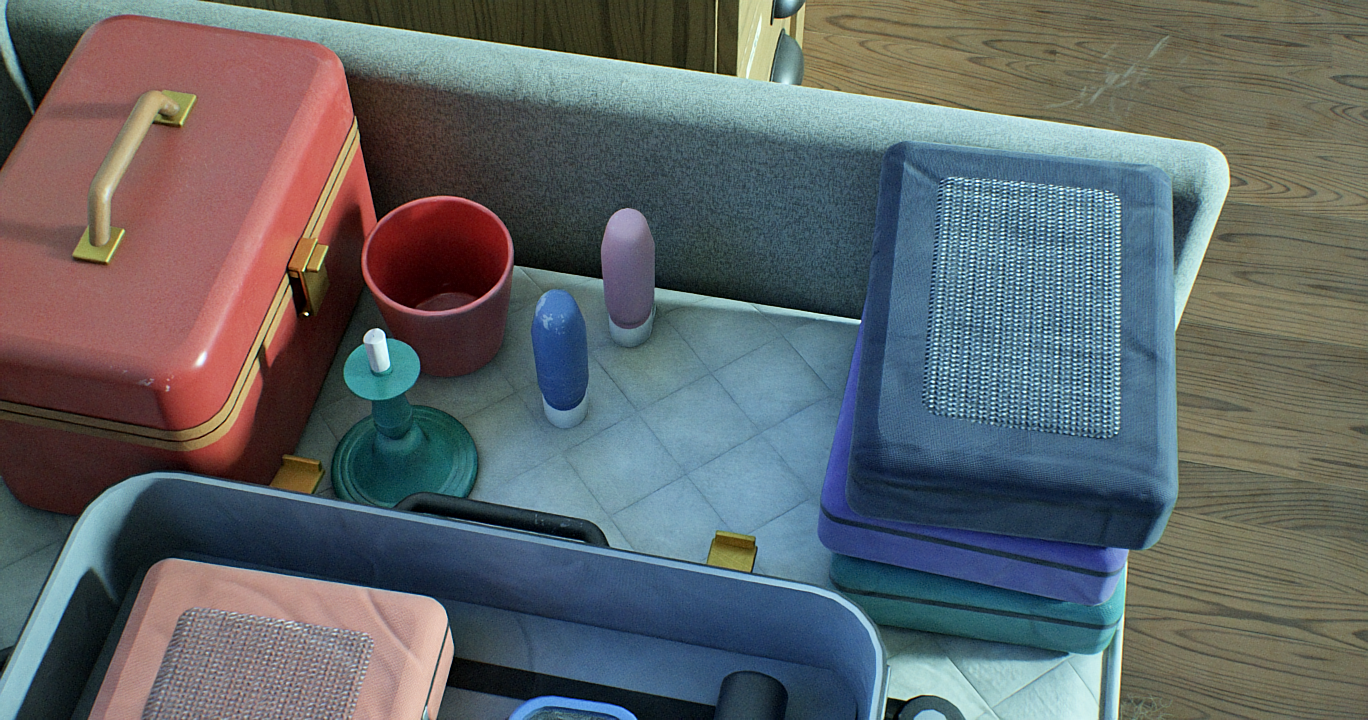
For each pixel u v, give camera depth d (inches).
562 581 42.86
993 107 85.17
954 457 38.47
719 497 47.34
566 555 41.77
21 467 45.03
